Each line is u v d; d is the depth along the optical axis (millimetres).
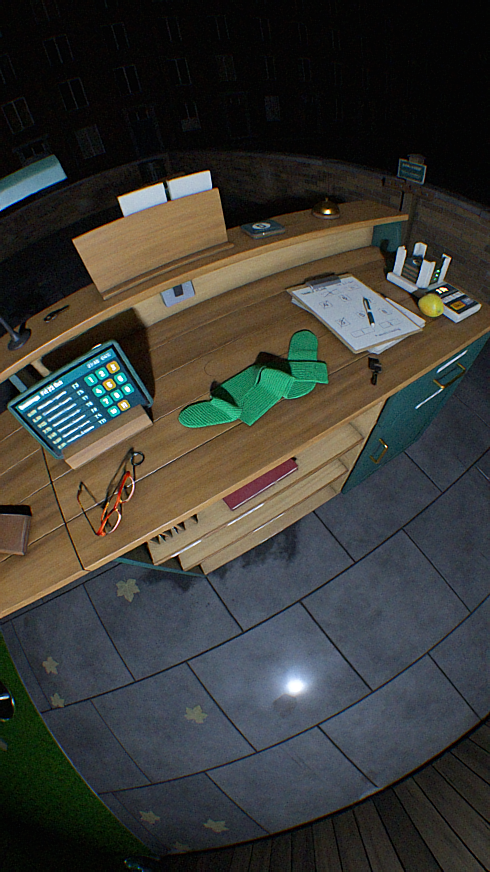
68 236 4132
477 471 1436
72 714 1004
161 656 1175
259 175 3125
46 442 569
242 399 635
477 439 1525
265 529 1341
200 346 743
